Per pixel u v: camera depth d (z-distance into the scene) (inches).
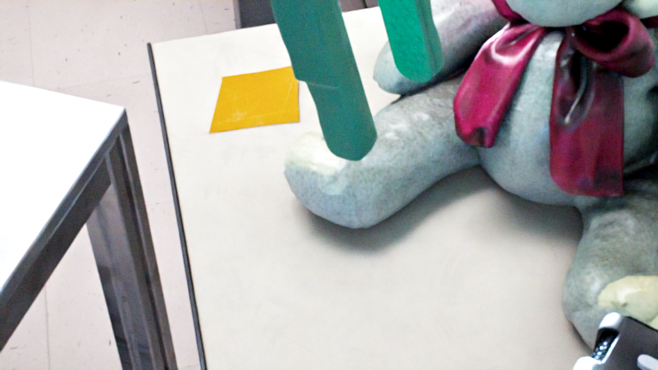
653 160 24.53
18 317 35.66
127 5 87.49
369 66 29.24
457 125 24.27
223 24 85.69
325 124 16.61
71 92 80.82
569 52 23.34
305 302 24.12
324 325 23.70
